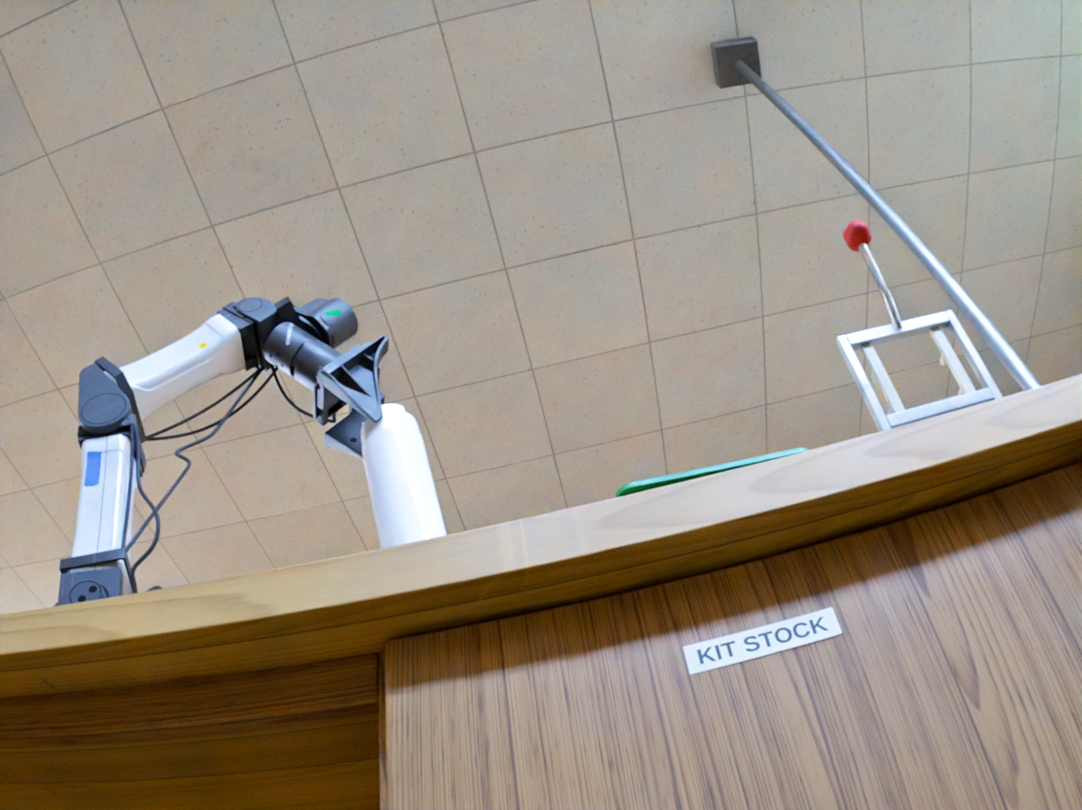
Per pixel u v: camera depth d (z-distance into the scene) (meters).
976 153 1.857
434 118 1.764
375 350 1.031
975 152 1.855
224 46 1.617
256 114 1.722
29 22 1.516
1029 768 0.327
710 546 0.472
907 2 1.610
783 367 2.257
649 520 0.475
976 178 1.903
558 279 2.040
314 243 1.933
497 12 1.622
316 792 0.640
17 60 1.566
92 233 1.857
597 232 1.966
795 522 0.466
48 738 0.512
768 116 1.794
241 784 0.628
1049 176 1.897
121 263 1.916
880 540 0.456
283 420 2.254
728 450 2.439
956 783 0.336
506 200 1.900
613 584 0.486
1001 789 0.325
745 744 0.389
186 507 2.436
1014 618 0.391
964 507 0.454
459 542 0.497
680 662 0.435
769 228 1.981
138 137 1.723
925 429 0.469
